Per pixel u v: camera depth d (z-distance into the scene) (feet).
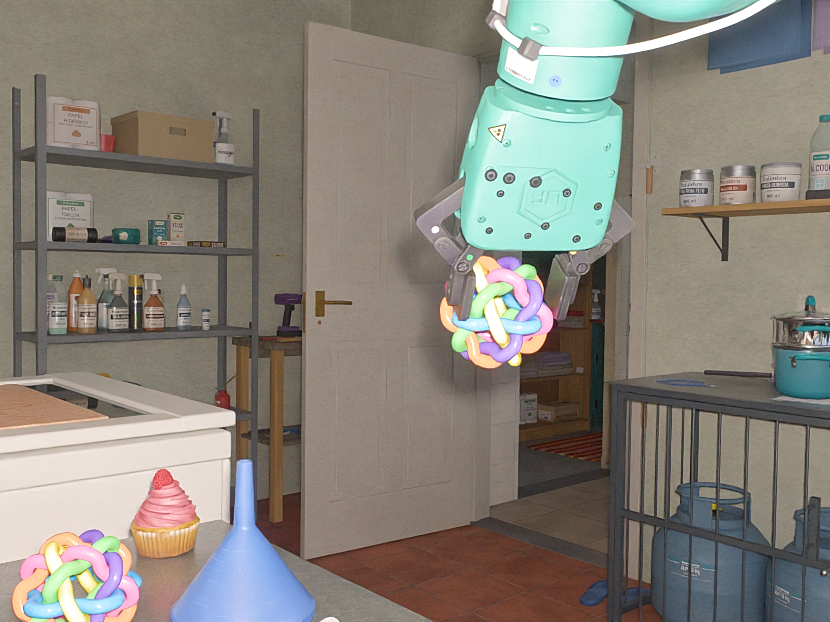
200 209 12.720
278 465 12.329
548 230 1.819
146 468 3.234
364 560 10.747
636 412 10.126
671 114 9.747
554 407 19.518
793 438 8.716
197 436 3.374
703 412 9.491
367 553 11.020
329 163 10.656
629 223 1.936
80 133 10.689
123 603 2.011
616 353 15.860
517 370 13.707
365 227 11.033
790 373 7.390
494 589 9.806
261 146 13.377
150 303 11.382
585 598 9.441
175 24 12.350
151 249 11.127
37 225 10.167
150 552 2.625
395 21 13.535
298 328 13.430
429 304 11.688
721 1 1.312
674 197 9.733
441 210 1.828
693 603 8.100
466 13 12.295
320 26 10.506
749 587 8.014
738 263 9.148
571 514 12.962
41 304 10.220
